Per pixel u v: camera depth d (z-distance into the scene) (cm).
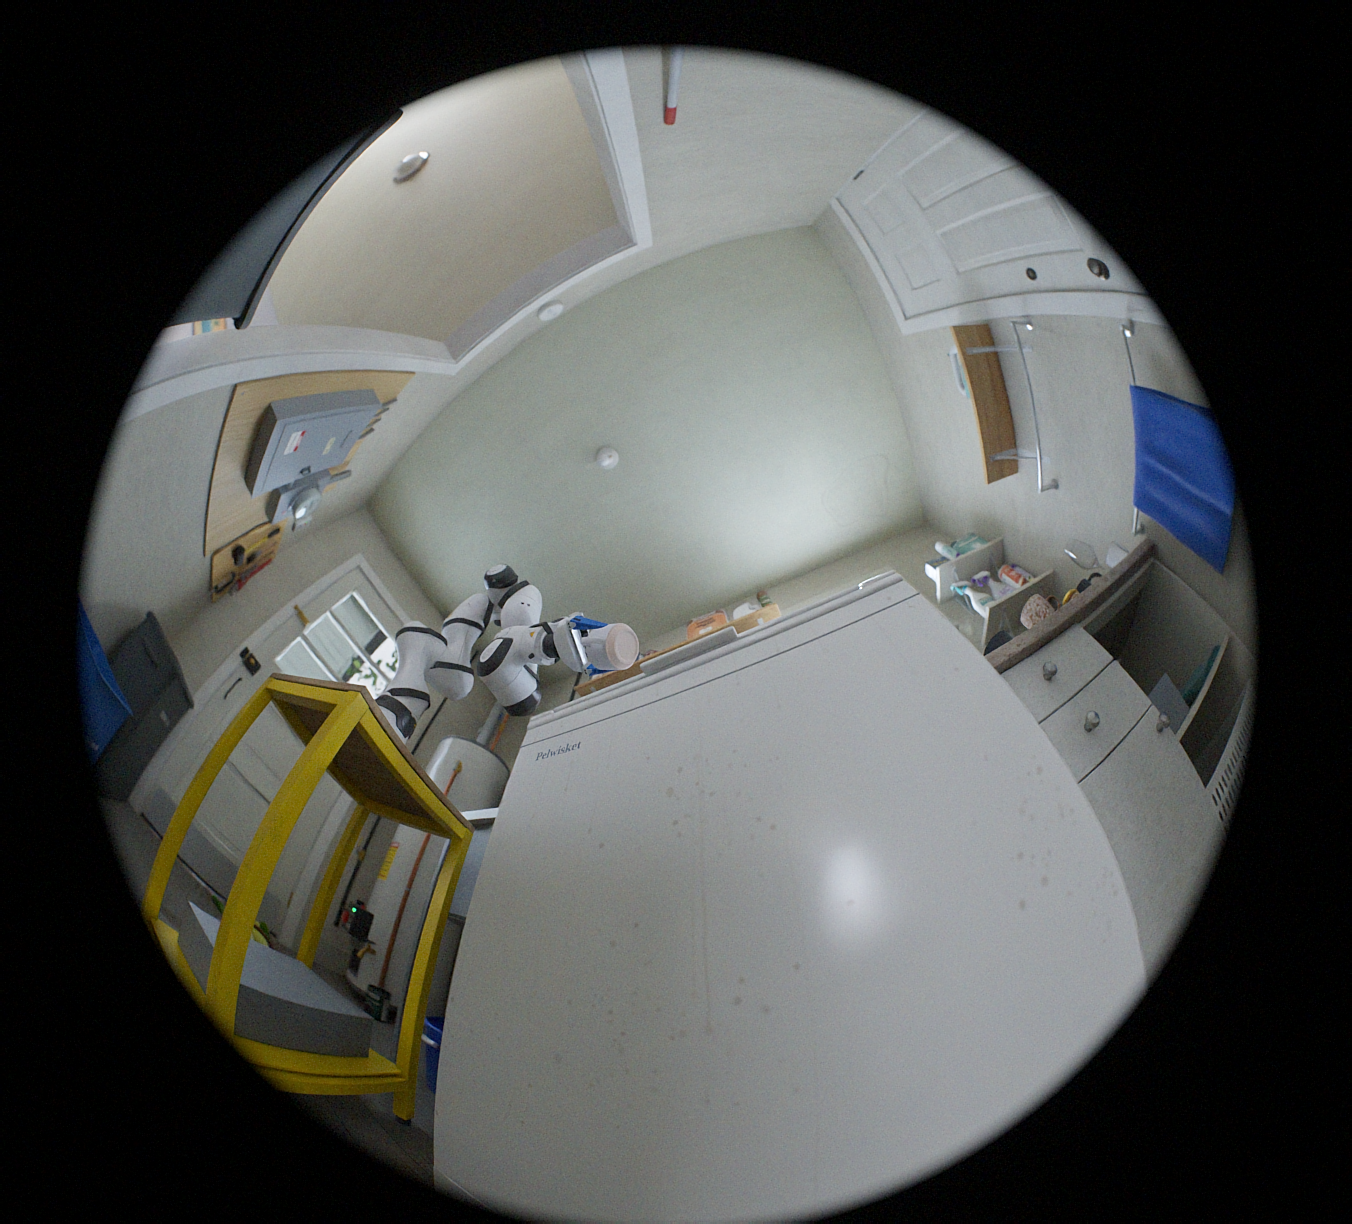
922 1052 5.5
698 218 64.4
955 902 13.0
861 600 41.7
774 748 32.5
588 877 29.9
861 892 17.9
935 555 148.2
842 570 183.1
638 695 50.9
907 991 10.1
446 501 173.2
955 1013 6.6
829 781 26.6
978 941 9.7
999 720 20.1
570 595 212.9
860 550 188.6
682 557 197.4
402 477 160.4
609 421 152.3
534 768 49.1
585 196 66.2
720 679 44.7
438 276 85.4
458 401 138.1
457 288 94.3
